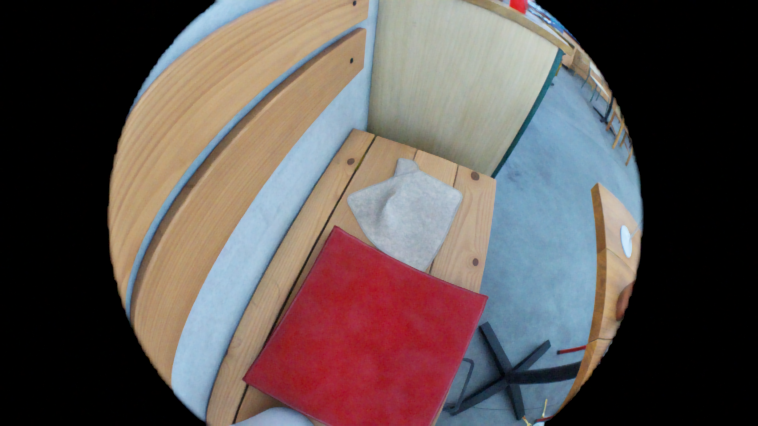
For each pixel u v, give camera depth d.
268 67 0.263
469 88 0.629
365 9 0.412
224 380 0.385
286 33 0.256
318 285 0.463
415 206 0.627
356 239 0.535
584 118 1.965
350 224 0.592
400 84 0.705
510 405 0.733
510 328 0.914
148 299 0.178
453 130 0.772
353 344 0.403
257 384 0.366
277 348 0.396
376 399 0.361
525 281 1.024
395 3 0.486
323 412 0.345
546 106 1.857
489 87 0.599
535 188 1.308
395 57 0.633
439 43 0.550
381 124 0.864
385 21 0.543
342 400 0.355
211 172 0.248
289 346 0.396
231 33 0.174
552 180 1.363
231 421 0.330
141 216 0.159
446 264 0.562
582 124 1.868
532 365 0.825
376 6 0.502
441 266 0.558
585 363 0.201
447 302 0.462
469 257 0.574
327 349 0.392
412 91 0.711
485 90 0.613
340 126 0.657
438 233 0.593
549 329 0.908
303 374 0.368
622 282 0.247
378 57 0.650
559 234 1.166
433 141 0.842
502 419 0.698
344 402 0.354
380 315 0.434
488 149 0.774
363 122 0.839
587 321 0.915
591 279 1.039
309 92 0.387
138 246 0.159
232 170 0.285
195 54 0.147
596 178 1.467
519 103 0.594
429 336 0.422
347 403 0.353
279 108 0.329
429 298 0.461
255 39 0.213
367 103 0.796
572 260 1.092
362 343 0.405
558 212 1.241
